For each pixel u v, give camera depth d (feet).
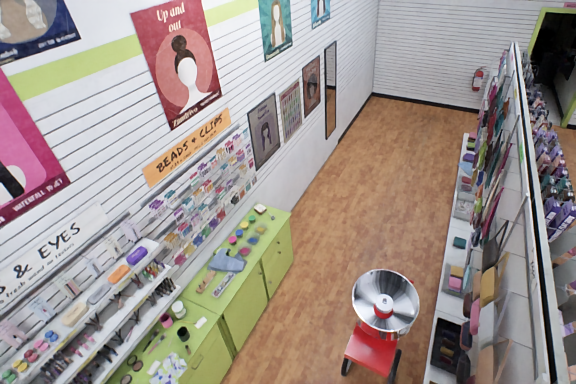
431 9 20.226
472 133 18.881
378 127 21.413
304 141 15.128
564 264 6.634
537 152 9.451
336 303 11.735
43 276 5.738
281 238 11.520
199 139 8.608
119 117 6.390
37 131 5.134
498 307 7.525
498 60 20.213
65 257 6.010
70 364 6.183
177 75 7.456
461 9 19.551
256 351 10.487
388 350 8.047
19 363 5.341
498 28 19.288
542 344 4.816
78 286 6.038
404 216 15.041
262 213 11.715
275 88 11.668
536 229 6.644
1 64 4.567
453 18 19.991
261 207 11.790
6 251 5.126
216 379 9.410
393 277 9.028
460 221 14.037
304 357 10.301
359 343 8.204
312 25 13.198
